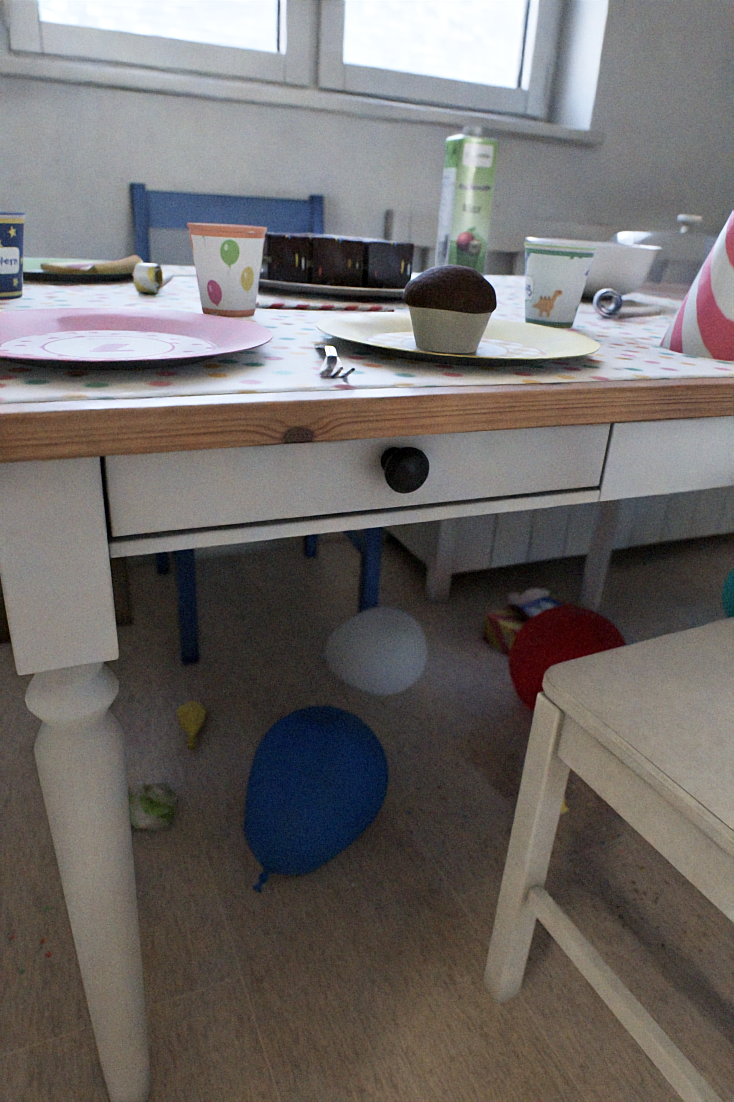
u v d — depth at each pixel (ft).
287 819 3.170
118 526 1.591
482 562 5.911
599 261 3.356
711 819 1.802
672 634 2.613
